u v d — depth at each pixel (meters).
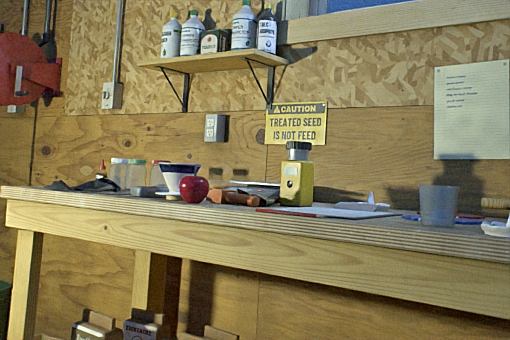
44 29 2.907
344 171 1.868
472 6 1.648
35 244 1.800
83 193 1.600
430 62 1.726
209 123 2.172
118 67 2.620
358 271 1.073
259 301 2.024
